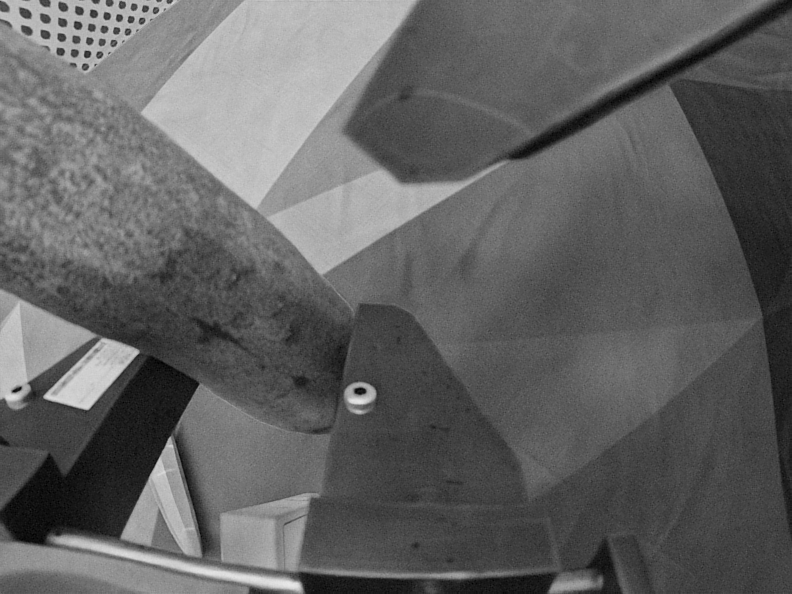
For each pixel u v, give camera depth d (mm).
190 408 284
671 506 256
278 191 335
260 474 271
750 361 286
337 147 347
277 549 138
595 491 263
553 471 269
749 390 279
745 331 293
